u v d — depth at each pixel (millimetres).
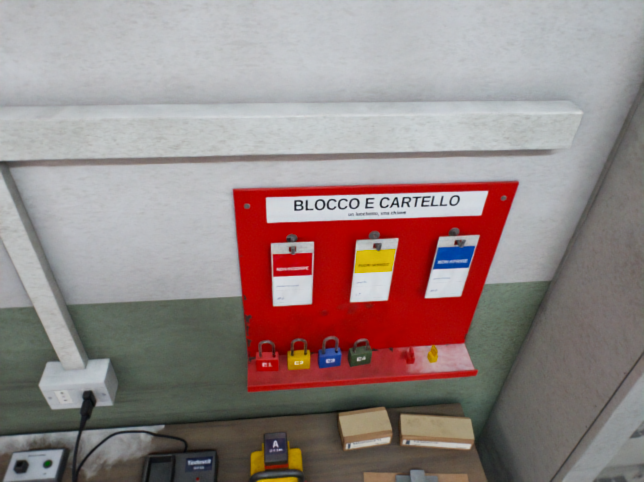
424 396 1214
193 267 870
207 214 802
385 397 1198
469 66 689
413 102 710
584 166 820
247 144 685
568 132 727
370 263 866
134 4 595
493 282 977
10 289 858
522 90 721
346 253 879
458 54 677
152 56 636
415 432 1120
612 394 824
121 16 602
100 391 977
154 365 1030
